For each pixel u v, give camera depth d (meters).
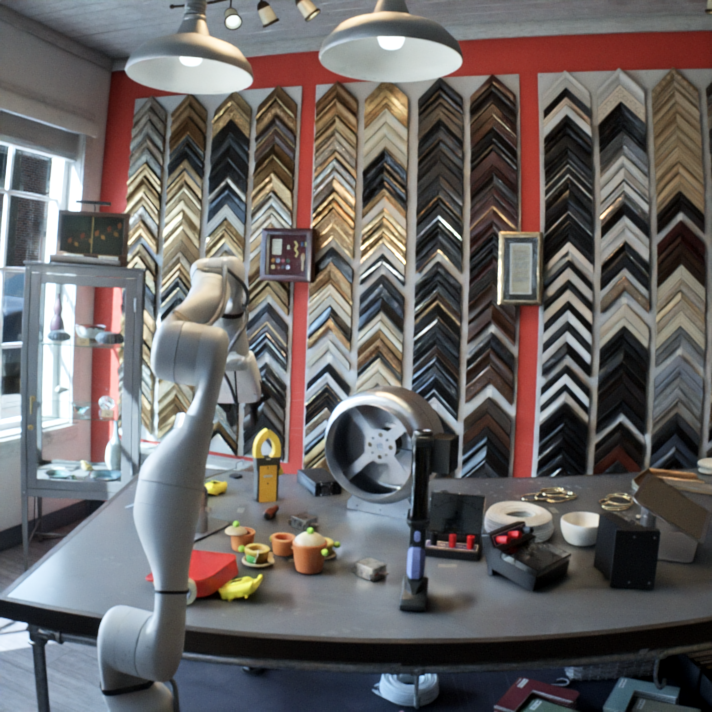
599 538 1.294
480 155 3.135
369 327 3.204
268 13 2.734
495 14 3.107
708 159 2.806
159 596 0.772
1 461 3.001
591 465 2.792
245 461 3.319
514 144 3.094
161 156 3.711
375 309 3.206
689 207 2.792
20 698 1.761
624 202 2.892
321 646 1.012
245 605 1.135
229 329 1.279
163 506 0.827
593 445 2.804
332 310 3.283
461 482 1.981
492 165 3.118
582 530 1.407
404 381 3.131
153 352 0.933
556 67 3.106
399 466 1.656
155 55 1.442
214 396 0.927
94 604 1.074
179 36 1.472
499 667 1.048
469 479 2.012
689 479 1.823
